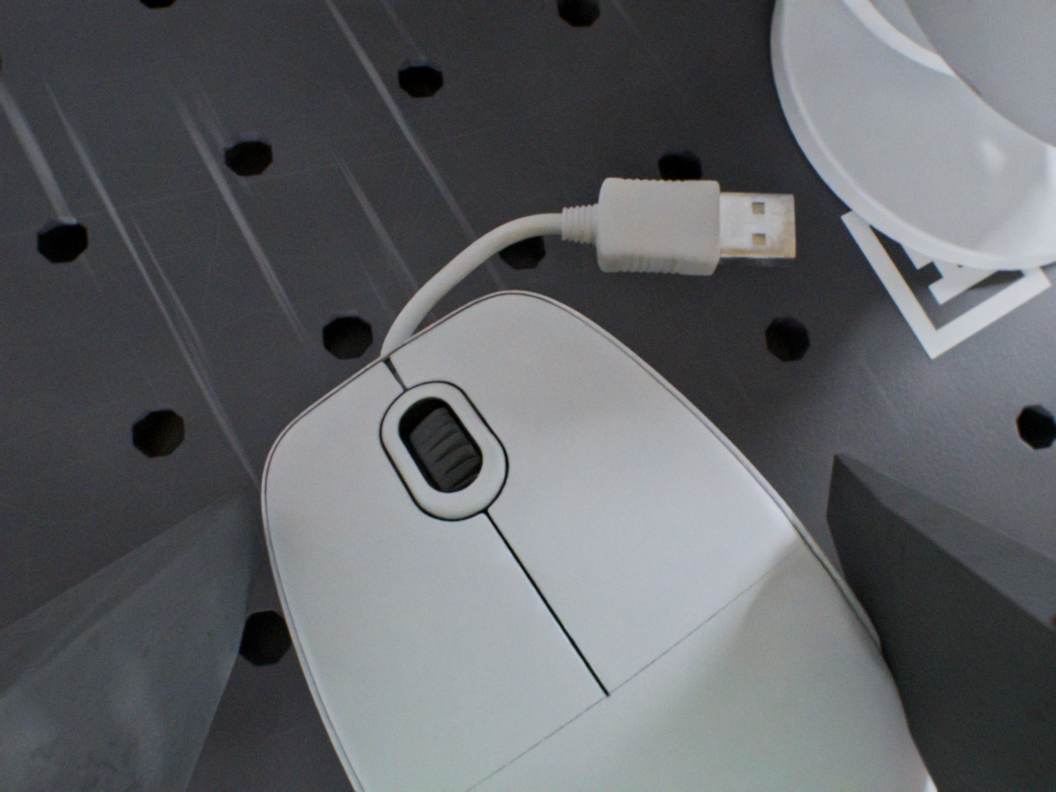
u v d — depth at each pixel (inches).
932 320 7.98
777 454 7.54
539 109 7.95
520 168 7.81
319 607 3.65
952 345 7.96
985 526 2.92
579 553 3.36
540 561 3.37
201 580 3.45
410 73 8.17
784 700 3.08
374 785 3.28
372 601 3.54
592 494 3.50
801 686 3.11
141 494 6.84
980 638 2.63
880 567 3.26
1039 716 2.38
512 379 3.97
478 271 7.56
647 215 4.90
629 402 3.78
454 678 3.27
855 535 3.52
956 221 7.87
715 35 8.35
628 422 3.70
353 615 3.55
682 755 2.99
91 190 7.30
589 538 3.39
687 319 7.70
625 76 8.13
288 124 7.63
